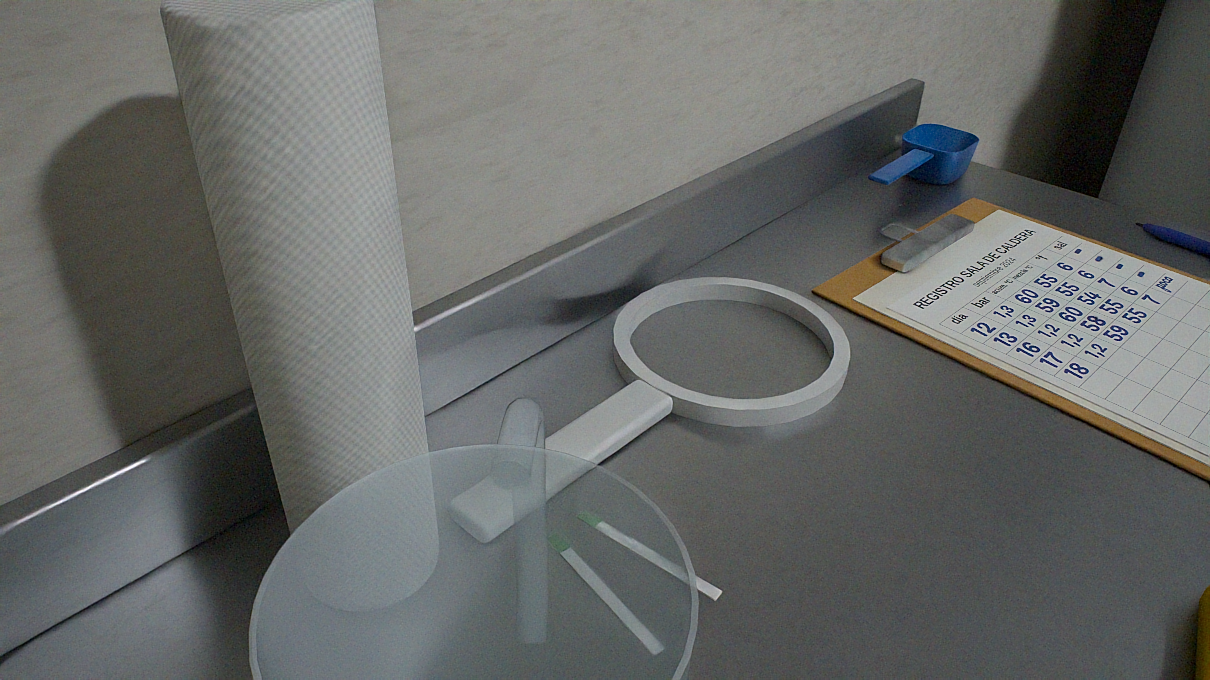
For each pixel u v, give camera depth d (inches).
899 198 29.20
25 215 12.48
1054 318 22.74
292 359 12.01
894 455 18.57
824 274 24.90
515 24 17.77
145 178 13.53
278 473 13.68
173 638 14.48
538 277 20.27
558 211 20.98
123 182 13.31
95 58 12.36
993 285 24.09
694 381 20.62
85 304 13.60
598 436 18.20
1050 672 14.22
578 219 21.64
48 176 12.50
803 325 22.69
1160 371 20.86
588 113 20.41
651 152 22.76
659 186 23.60
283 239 11.01
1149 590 15.65
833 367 20.37
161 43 12.93
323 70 10.15
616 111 21.11
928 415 19.71
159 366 14.93
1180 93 39.22
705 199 24.20
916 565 16.07
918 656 14.45
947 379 20.85
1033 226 27.14
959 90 36.70
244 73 9.86
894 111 31.05
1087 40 47.63
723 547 16.37
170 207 14.00
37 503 13.72
